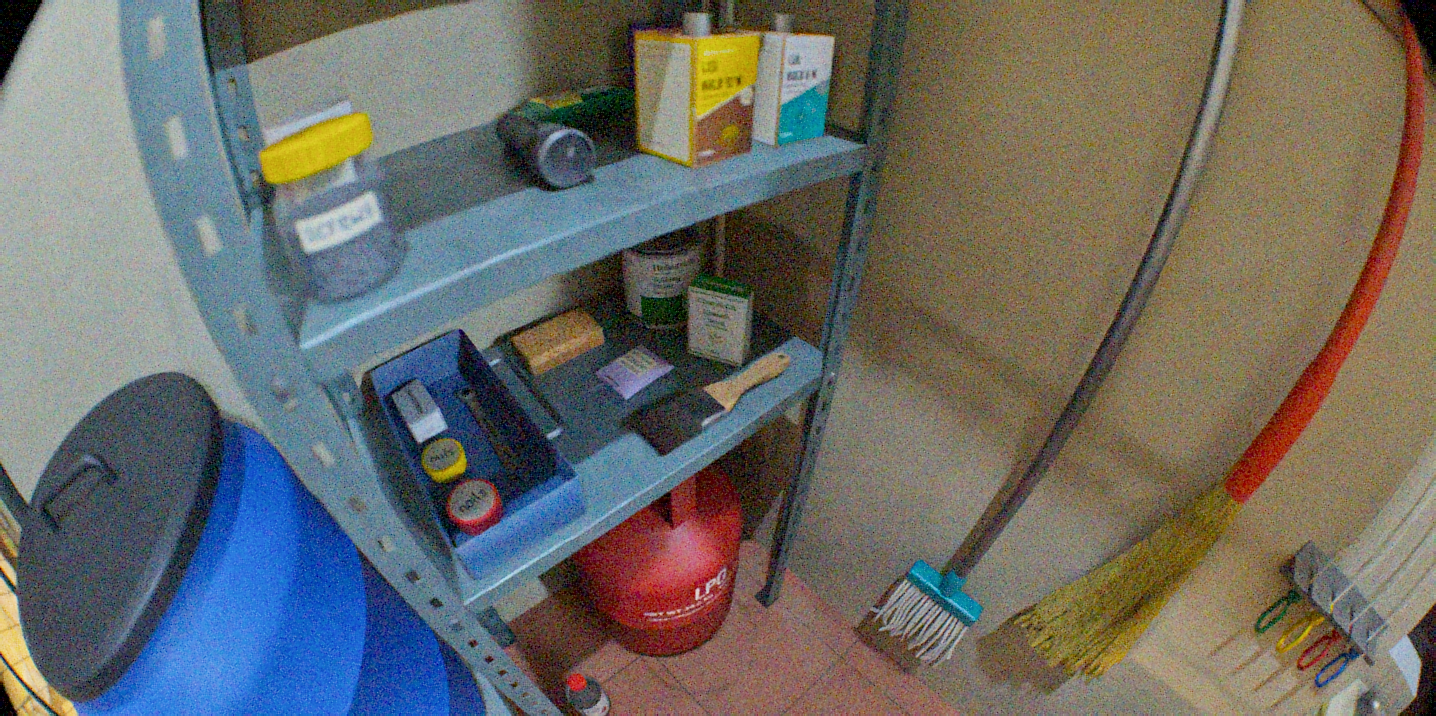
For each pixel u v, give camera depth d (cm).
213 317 17.9
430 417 55.2
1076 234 45.6
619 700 98.7
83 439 23.8
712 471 90.8
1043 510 62.6
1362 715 27.0
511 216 33.3
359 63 39.5
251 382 20.9
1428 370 15.6
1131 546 53.1
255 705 23.2
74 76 14.0
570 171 36.1
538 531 47.3
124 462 23.4
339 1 34.0
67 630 12.1
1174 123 32.6
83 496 19.9
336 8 34.2
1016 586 71.3
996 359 59.8
